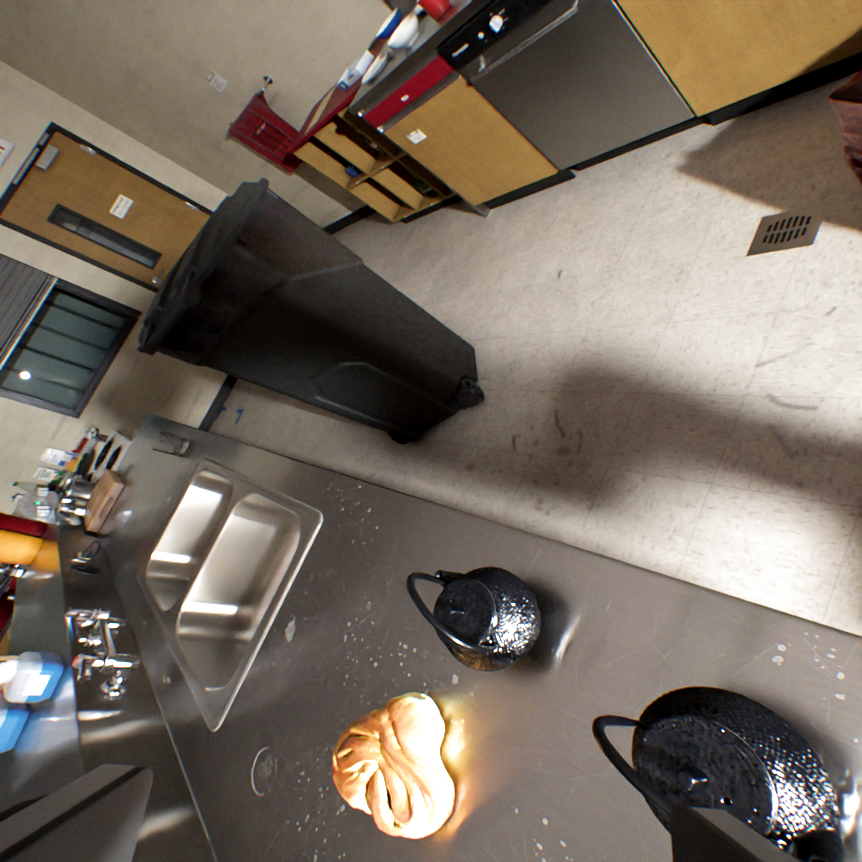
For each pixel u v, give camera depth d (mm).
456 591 520
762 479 1275
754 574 1198
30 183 4001
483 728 504
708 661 394
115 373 4484
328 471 962
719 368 1486
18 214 3986
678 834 82
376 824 495
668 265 1791
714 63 1651
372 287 2001
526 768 457
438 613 524
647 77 1775
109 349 4482
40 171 4024
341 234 4710
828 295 1357
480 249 2774
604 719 342
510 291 2401
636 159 2169
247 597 1251
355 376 1974
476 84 2023
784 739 312
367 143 3138
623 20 1612
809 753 307
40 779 909
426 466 2271
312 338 1793
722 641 393
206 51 3073
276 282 1596
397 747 517
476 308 2545
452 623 505
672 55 1667
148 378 4631
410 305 2154
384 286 2079
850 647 340
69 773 825
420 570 666
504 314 2355
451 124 2268
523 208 2644
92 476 2931
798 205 1535
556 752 445
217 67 3178
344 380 1993
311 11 2578
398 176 3283
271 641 845
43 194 4053
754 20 1494
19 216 3991
